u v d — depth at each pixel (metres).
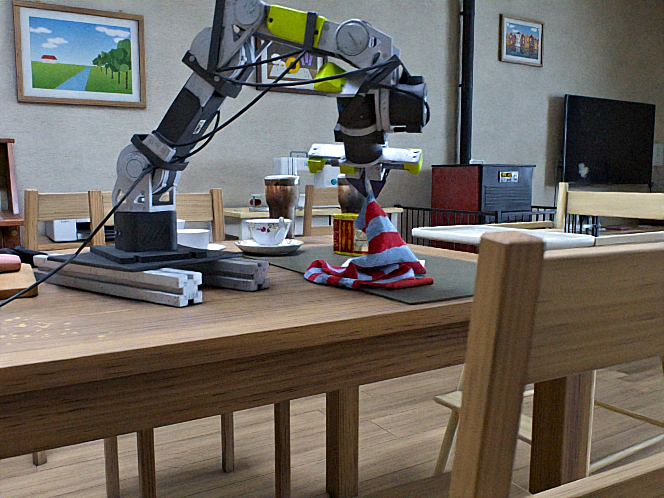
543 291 0.370
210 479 1.837
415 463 1.942
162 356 0.596
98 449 2.036
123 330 0.651
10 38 2.863
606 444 2.073
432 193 4.108
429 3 4.113
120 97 3.138
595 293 0.393
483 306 0.362
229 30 0.812
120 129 3.167
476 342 0.369
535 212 3.498
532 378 0.384
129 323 0.682
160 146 0.858
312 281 0.948
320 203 2.834
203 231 1.293
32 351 0.571
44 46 2.931
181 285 0.762
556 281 0.373
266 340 0.654
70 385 0.613
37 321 0.690
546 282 0.370
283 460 1.557
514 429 0.379
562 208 1.823
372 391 2.600
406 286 0.880
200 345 0.616
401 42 4.027
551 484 1.047
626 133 5.207
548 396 1.042
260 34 0.834
